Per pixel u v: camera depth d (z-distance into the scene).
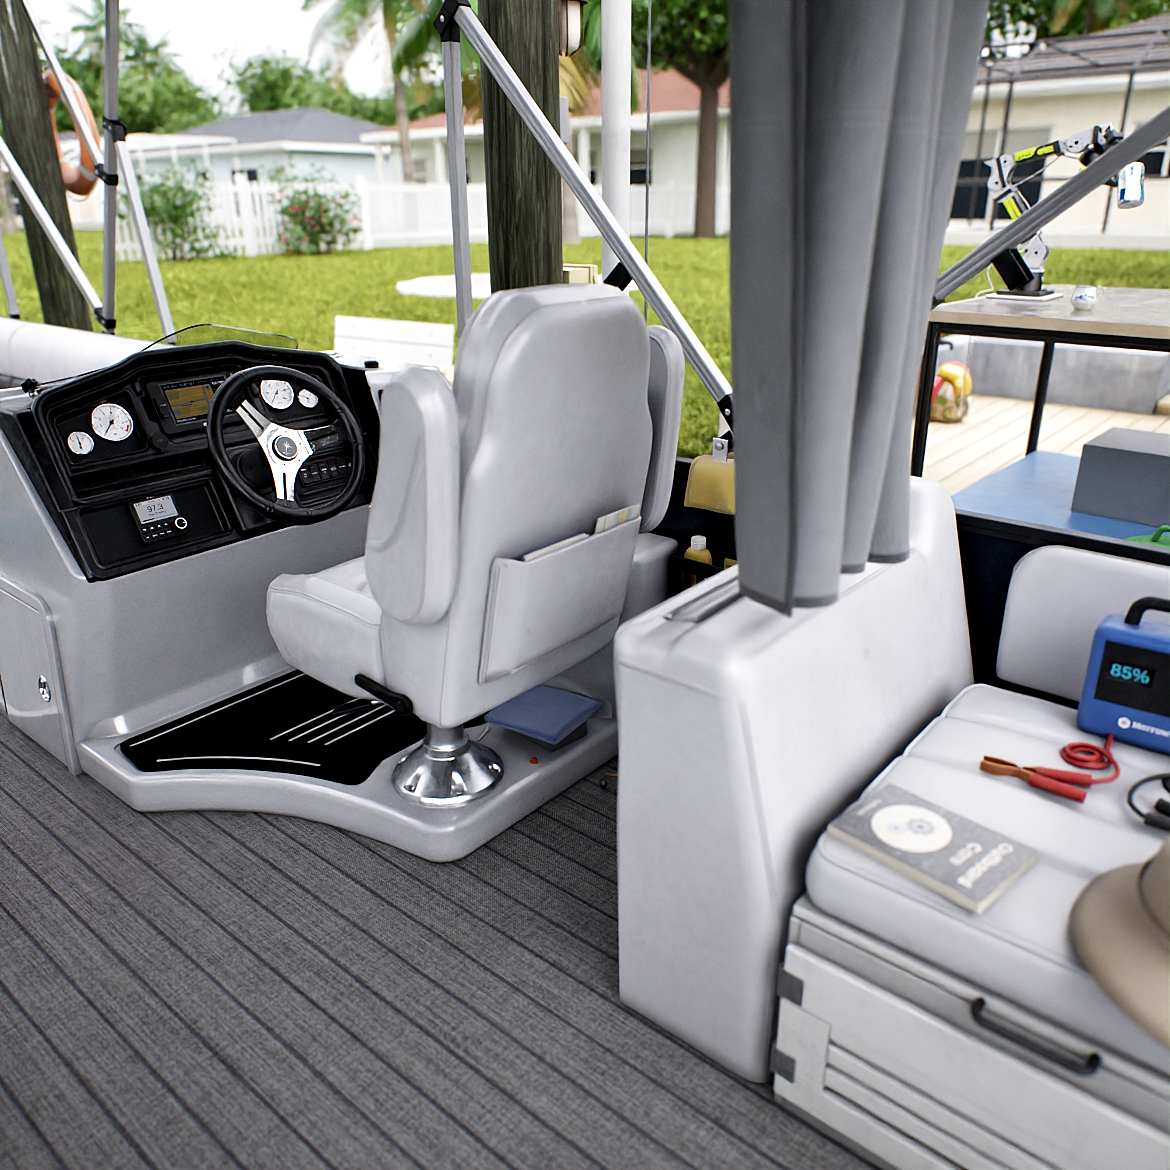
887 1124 1.209
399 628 1.499
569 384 1.382
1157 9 28.351
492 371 1.291
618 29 2.257
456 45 2.136
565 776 2.029
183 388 2.187
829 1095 1.249
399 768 1.940
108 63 3.037
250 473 2.074
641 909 1.396
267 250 17.061
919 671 1.540
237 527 2.117
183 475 2.068
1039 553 1.590
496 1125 1.312
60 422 1.999
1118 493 3.004
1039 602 1.604
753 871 1.234
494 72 2.066
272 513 1.926
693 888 1.311
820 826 1.295
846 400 1.073
